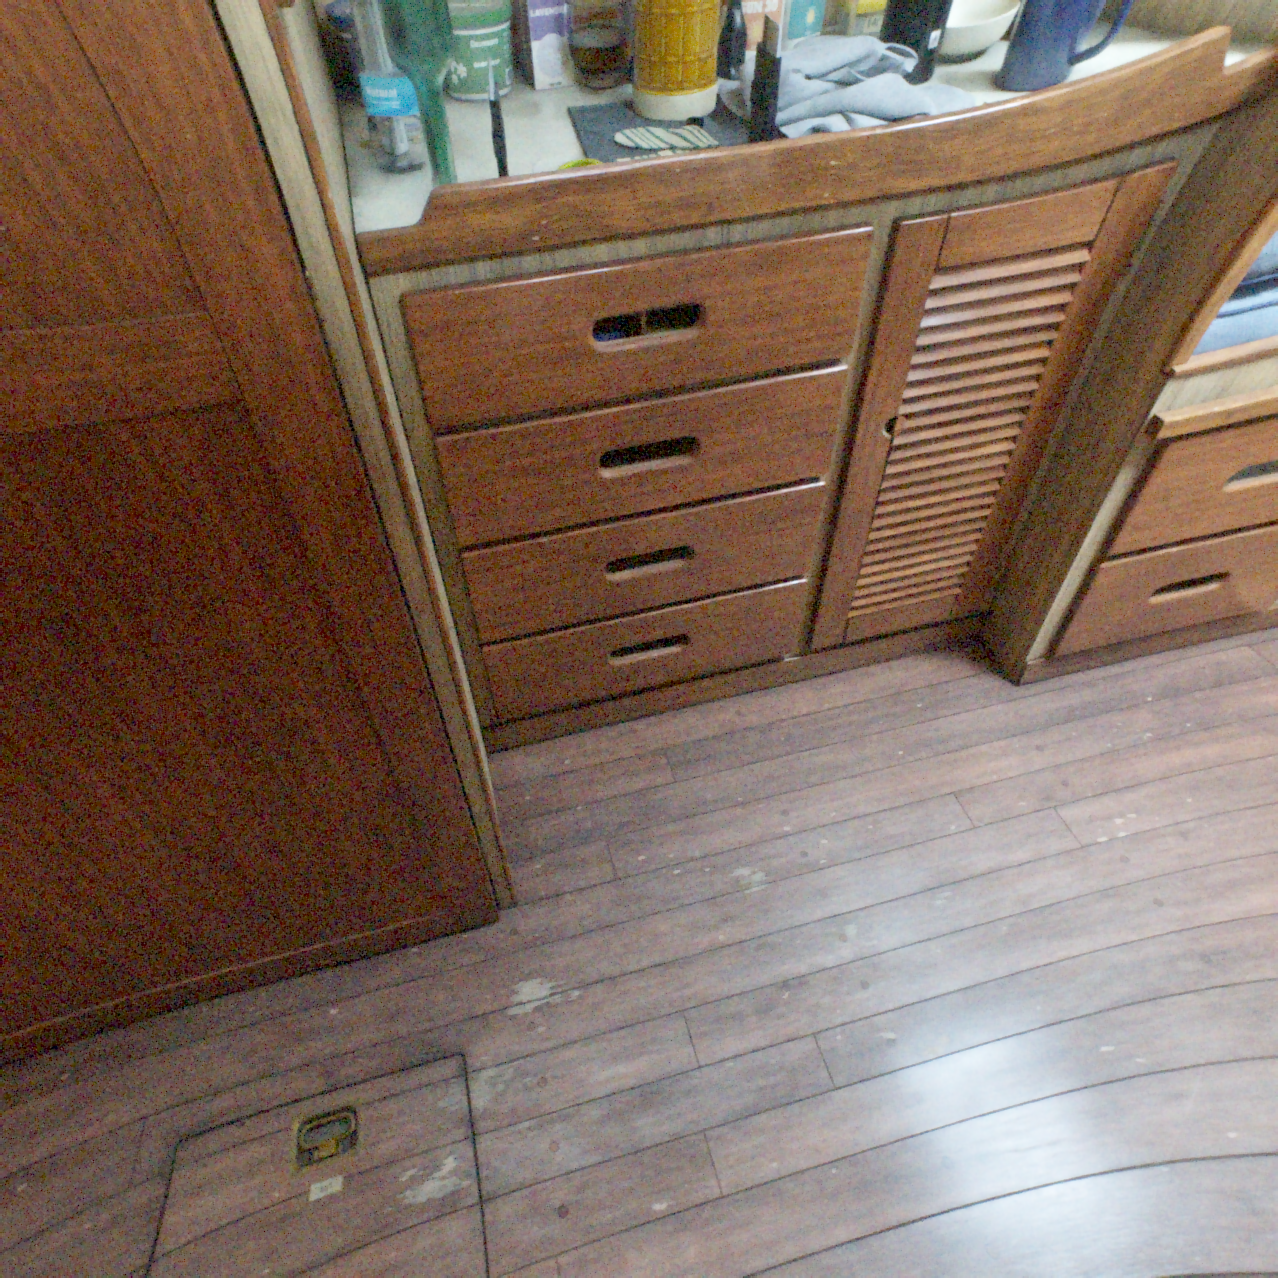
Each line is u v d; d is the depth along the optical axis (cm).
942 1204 97.6
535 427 98.3
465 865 108.1
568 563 114.8
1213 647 152.7
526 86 111.3
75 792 80.7
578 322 90.5
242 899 101.1
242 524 64.6
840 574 131.3
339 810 93.5
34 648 67.8
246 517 64.2
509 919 122.4
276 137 48.9
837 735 142.5
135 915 97.7
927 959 116.1
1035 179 94.4
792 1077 106.7
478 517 105.4
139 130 45.9
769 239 90.1
